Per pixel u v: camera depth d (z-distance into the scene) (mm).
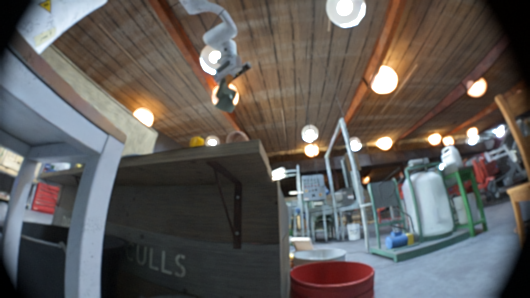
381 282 845
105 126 144
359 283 325
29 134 122
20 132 111
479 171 2667
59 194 995
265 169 495
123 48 3589
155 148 8559
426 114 7156
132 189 757
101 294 314
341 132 9175
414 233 1300
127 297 507
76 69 1658
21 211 120
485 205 2181
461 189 1149
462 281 410
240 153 389
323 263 591
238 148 396
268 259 501
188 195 667
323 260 649
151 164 451
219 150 406
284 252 696
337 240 3539
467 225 998
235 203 604
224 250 542
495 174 2678
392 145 11582
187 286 503
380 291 722
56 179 806
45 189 2566
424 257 1008
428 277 649
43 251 197
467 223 1039
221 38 529
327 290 338
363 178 18174
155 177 593
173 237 600
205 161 430
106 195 144
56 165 908
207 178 587
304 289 375
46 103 71
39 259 180
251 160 427
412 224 1364
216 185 659
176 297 439
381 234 3199
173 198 677
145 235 628
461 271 501
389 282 804
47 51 1074
